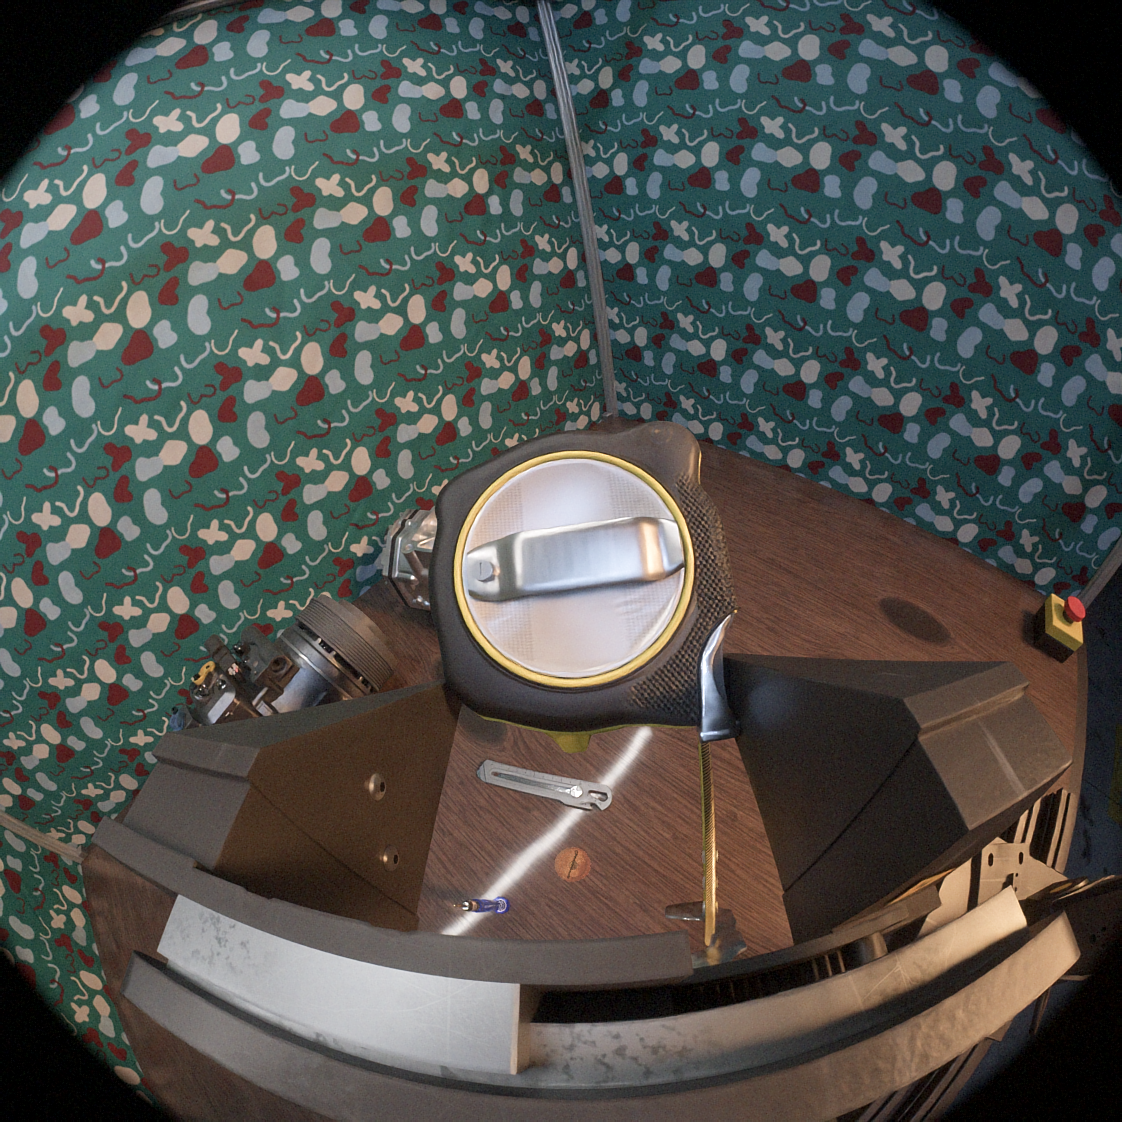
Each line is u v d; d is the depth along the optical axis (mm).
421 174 409
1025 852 184
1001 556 446
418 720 102
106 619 352
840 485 635
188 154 200
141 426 323
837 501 627
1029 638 367
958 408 402
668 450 123
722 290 568
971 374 360
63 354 211
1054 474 317
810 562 552
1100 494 260
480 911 274
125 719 399
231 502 449
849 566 532
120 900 290
